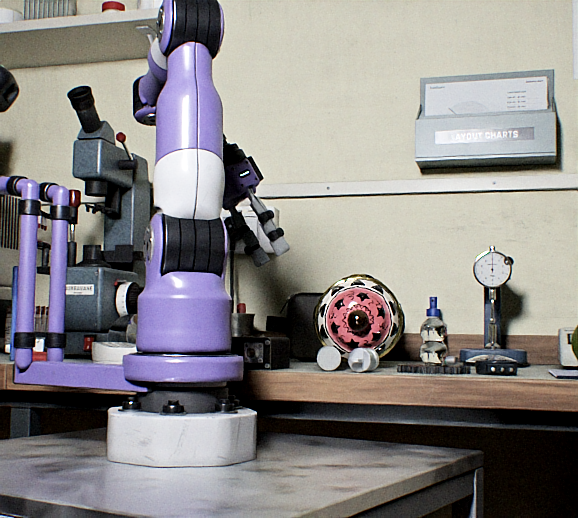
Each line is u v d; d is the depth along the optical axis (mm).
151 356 793
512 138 1429
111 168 1431
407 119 1558
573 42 1485
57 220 929
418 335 1507
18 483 672
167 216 821
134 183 1514
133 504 597
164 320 802
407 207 1545
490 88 1497
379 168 1565
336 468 773
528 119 1425
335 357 1037
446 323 1509
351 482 701
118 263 1508
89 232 1720
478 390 933
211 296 812
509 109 1479
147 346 808
